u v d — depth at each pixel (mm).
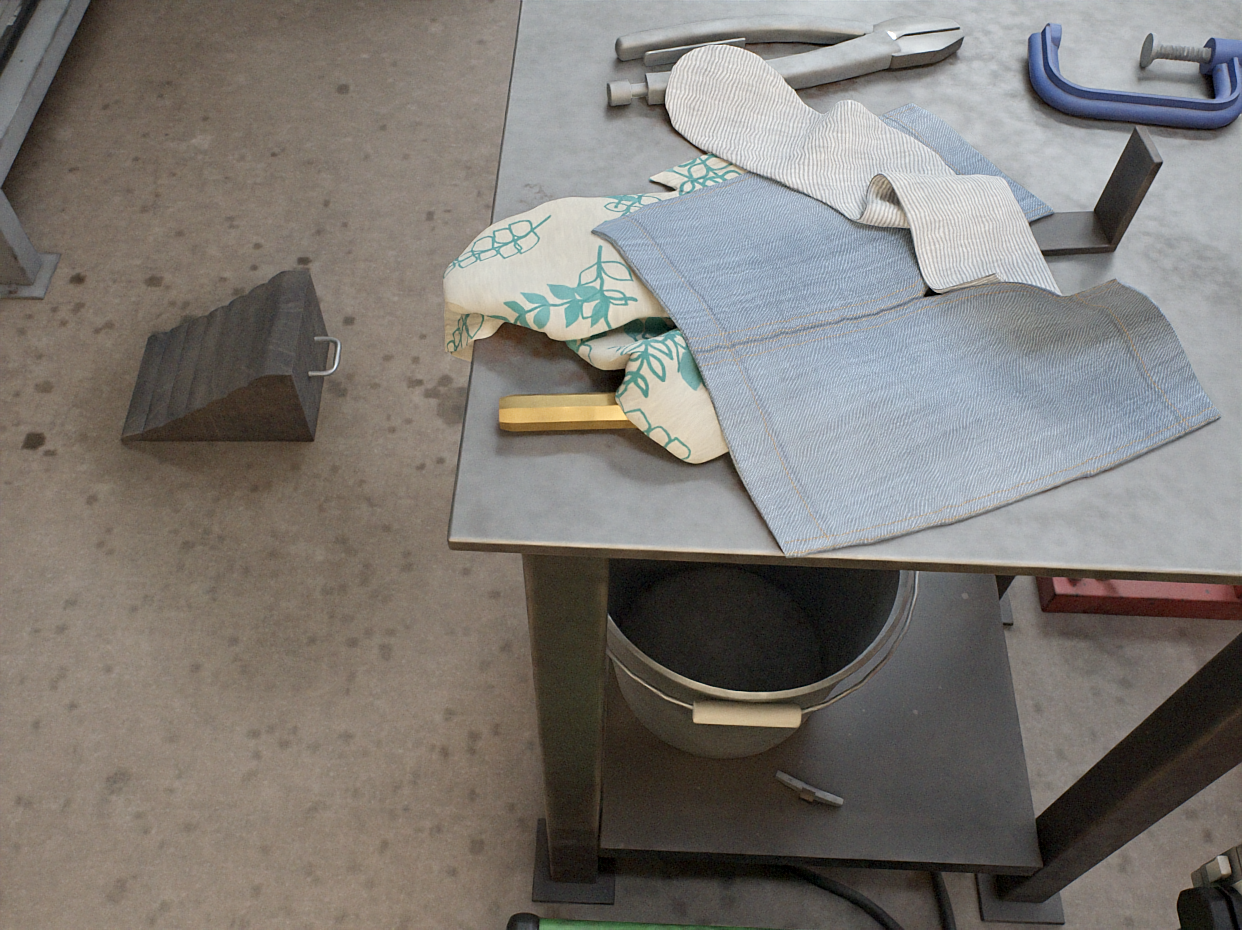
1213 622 1462
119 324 1686
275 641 1414
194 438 1568
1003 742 1200
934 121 733
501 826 1296
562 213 664
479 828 1294
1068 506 582
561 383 617
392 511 1522
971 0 816
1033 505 581
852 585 1152
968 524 574
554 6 800
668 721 1107
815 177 696
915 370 615
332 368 1553
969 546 567
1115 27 803
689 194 686
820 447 586
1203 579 567
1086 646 1439
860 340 627
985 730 1206
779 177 695
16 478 1535
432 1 2135
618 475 585
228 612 1434
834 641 1200
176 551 1480
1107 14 811
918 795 1166
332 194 1847
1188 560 566
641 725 1200
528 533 565
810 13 803
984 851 1137
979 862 1131
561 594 684
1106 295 584
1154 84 769
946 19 780
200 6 2108
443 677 1394
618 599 1220
